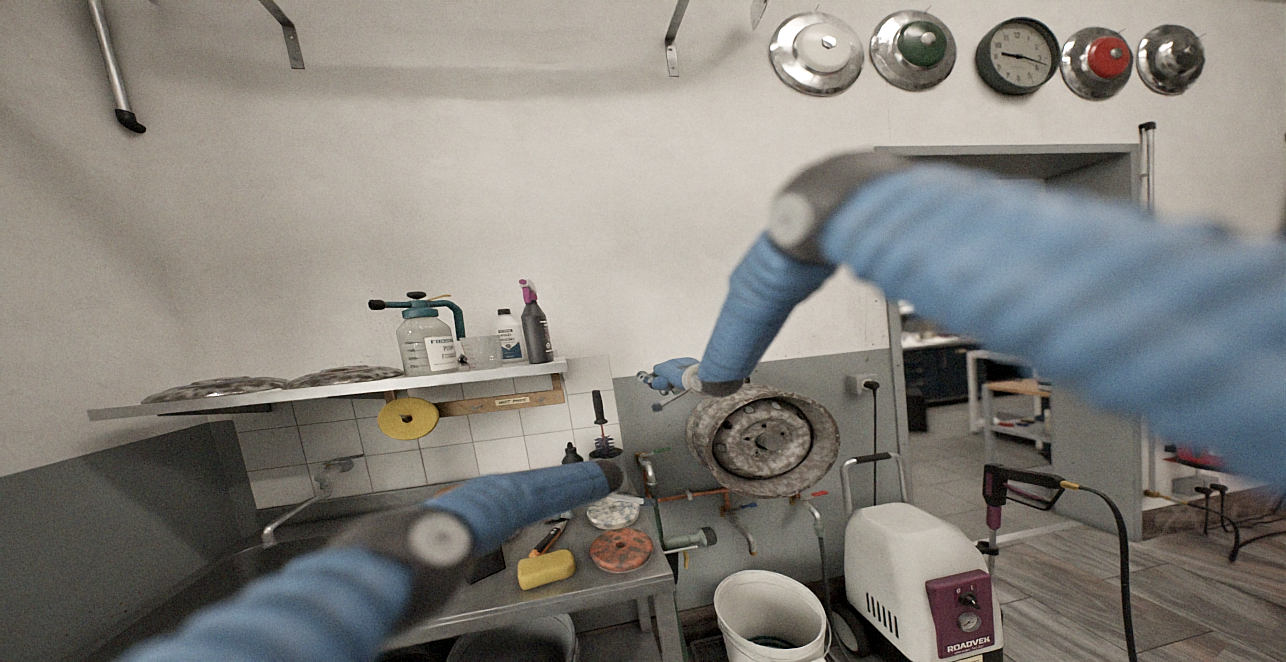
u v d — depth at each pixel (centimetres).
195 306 99.4
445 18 103.8
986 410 217.0
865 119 127.2
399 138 104.3
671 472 125.6
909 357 373.9
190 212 97.6
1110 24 140.7
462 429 112.7
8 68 73.9
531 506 41.7
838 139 126.1
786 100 122.0
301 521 106.4
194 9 94.4
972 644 102.8
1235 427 12.6
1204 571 144.3
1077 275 15.3
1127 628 84.3
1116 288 14.8
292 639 18.2
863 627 119.7
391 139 104.0
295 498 106.5
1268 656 110.7
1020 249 17.0
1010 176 163.8
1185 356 13.1
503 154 109.1
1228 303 12.8
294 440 105.3
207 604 83.8
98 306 81.9
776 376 129.2
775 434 98.9
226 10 95.5
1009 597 140.1
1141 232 14.9
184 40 94.5
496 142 108.5
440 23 103.7
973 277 18.5
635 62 113.2
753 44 118.7
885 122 128.5
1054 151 139.9
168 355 94.5
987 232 18.1
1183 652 114.0
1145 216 15.9
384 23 101.5
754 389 109.6
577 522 93.5
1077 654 116.2
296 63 98.5
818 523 120.8
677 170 117.9
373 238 105.2
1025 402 379.4
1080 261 15.6
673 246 119.6
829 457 102.8
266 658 17.1
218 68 96.2
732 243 122.8
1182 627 122.2
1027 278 17.0
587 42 110.5
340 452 107.5
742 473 102.2
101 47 89.2
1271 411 11.8
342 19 99.8
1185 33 144.0
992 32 127.9
